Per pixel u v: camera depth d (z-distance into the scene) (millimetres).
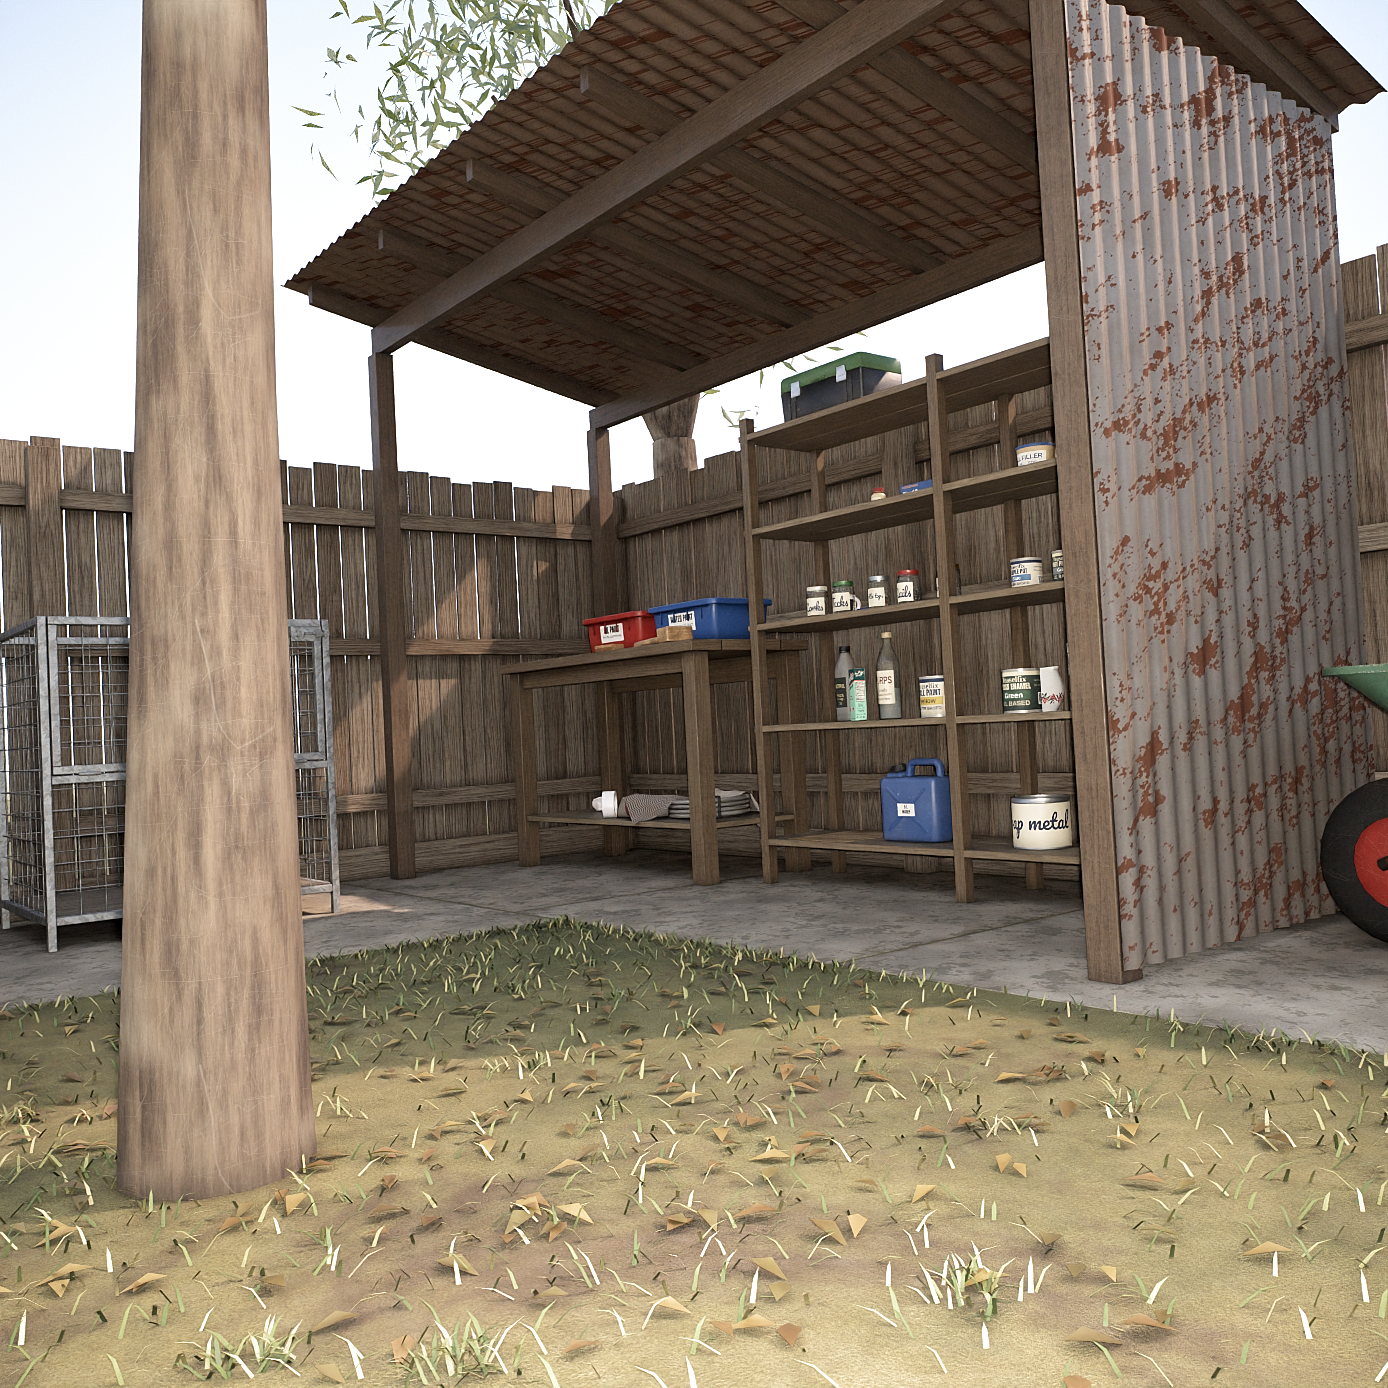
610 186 3944
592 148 4007
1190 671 2775
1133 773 2617
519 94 3759
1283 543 3069
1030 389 3987
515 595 5877
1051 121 2647
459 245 4731
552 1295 1252
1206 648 2823
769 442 4550
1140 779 2627
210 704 1651
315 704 4284
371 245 4776
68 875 4525
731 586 5517
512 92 3751
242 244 1709
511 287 4940
